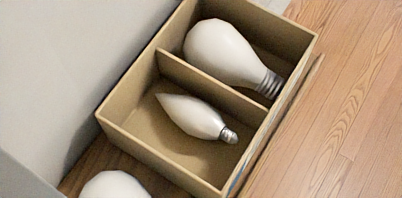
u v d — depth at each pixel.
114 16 0.326
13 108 0.272
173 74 0.412
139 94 0.411
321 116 1.450
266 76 0.403
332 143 1.410
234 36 0.393
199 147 0.403
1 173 0.123
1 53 0.236
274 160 1.383
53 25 0.265
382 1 1.656
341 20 1.616
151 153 0.340
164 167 0.356
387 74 1.521
